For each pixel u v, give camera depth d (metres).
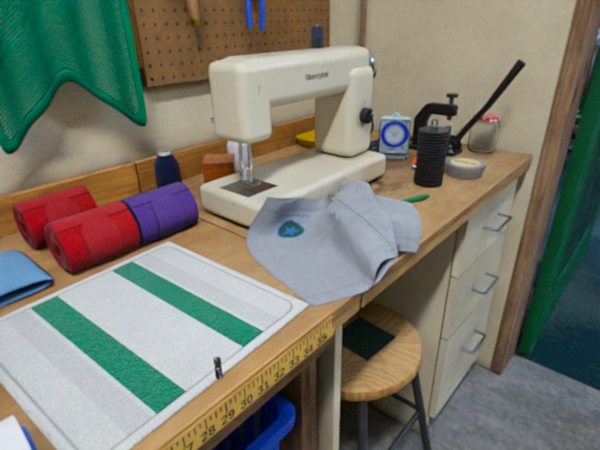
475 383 1.471
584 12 1.004
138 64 0.872
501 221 1.182
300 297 0.576
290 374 0.572
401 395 1.289
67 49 0.712
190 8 0.863
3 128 0.676
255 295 0.576
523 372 1.512
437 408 1.228
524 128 1.176
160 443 0.382
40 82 0.695
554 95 1.104
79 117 0.818
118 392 0.430
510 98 1.172
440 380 1.169
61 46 0.708
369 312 1.094
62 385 0.439
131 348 0.487
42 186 0.788
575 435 1.282
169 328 0.518
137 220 0.692
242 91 0.669
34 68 0.740
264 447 0.625
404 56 1.328
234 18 0.988
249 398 0.456
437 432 1.300
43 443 0.384
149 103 0.917
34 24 0.672
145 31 0.841
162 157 0.904
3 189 0.755
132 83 0.820
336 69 0.821
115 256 0.675
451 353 1.172
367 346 0.979
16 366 0.465
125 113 0.818
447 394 1.274
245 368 0.462
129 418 0.401
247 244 0.698
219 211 0.793
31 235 0.693
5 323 0.533
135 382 0.441
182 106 0.979
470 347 1.331
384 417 1.353
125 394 0.427
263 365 0.467
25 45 0.667
